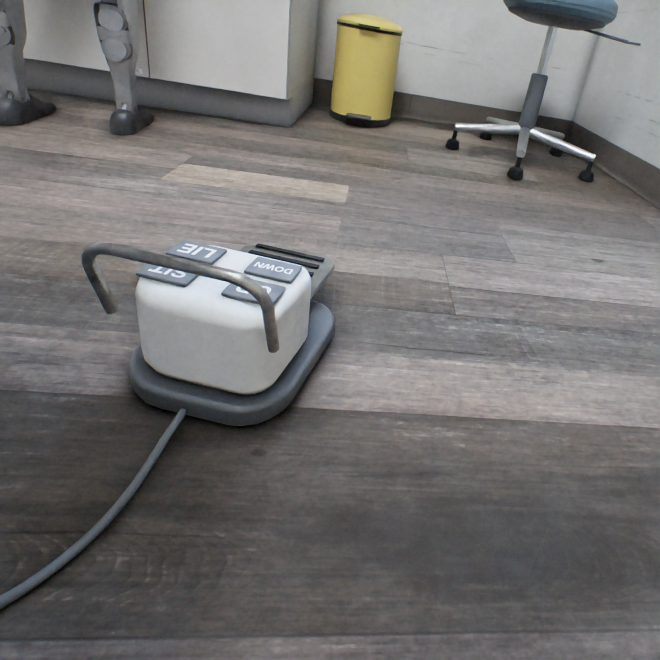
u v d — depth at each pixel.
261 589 0.300
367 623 0.293
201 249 0.440
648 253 0.970
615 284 0.806
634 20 1.573
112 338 0.481
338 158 1.207
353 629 0.289
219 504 0.345
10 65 0.993
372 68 1.533
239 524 0.335
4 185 0.748
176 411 0.403
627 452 0.461
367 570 0.321
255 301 0.382
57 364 0.438
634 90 1.519
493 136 1.854
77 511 0.324
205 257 0.428
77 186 0.791
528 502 0.391
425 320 0.608
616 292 0.779
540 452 0.442
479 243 0.866
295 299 0.416
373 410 0.453
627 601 0.332
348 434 0.422
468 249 0.833
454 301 0.663
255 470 0.375
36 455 0.355
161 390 0.399
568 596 0.329
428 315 0.620
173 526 0.326
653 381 0.573
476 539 0.355
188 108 1.363
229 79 1.272
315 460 0.392
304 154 1.187
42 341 0.460
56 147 0.936
